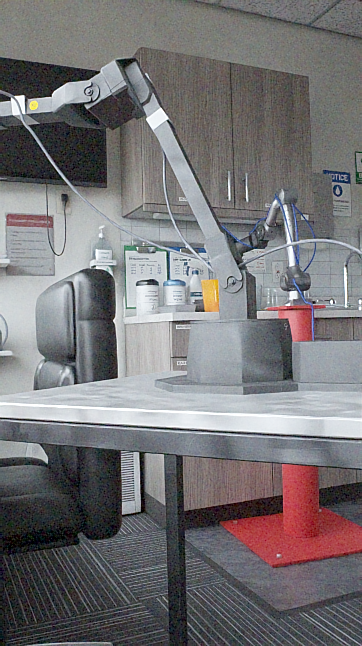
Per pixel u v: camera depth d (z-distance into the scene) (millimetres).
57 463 1196
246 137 2829
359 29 3422
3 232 2692
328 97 3435
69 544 1092
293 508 2279
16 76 2596
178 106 2689
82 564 2104
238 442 492
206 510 2496
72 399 629
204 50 3116
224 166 2779
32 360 2735
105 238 2884
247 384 650
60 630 1627
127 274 2900
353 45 3519
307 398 579
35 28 2761
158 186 2644
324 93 3424
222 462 2446
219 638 1564
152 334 2557
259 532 2348
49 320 1212
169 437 522
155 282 2782
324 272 3399
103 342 1102
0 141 2565
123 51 2935
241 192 2813
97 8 2884
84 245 2842
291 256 2332
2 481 1208
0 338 2538
